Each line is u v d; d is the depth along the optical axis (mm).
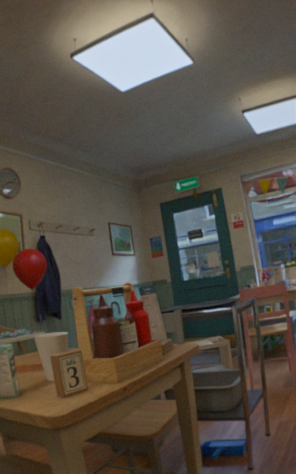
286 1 1888
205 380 1873
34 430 650
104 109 3176
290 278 3510
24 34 1965
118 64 2212
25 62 2264
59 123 3297
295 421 1816
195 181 4729
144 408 1380
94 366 804
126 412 814
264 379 1769
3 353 710
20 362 1167
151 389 934
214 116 3621
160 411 1317
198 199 4757
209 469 1469
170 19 2058
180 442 1867
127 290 1033
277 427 1801
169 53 2159
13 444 1972
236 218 4481
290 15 2036
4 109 2834
